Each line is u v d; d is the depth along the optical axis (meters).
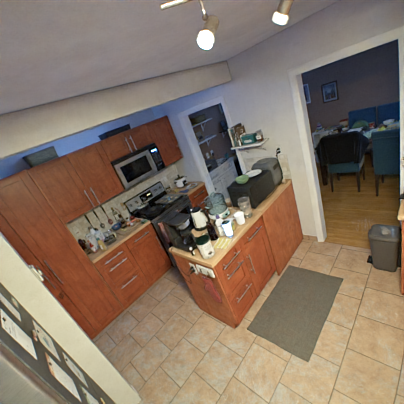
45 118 1.381
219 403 1.744
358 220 3.021
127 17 0.748
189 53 1.552
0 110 1.164
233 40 1.670
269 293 2.496
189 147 3.675
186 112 3.296
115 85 1.634
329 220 3.236
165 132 3.609
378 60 3.891
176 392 1.922
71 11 0.600
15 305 1.209
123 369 2.287
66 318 1.528
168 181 4.104
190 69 2.148
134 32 0.883
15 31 0.584
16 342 0.863
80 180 2.780
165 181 4.052
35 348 1.011
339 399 1.519
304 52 1.996
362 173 3.821
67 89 1.271
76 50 0.840
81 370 1.527
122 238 2.930
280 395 1.655
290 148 2.555
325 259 2.637
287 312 2.212
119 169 3.063
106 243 2.969
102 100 1.609
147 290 3.278
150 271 3.227
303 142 2.407
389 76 3.904
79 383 1.251
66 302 2.497
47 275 2.360
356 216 3.106
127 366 2.301
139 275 3.101
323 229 2.861
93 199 2.899
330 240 2.880
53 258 2.396
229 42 1.684
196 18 0.986
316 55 1.950
